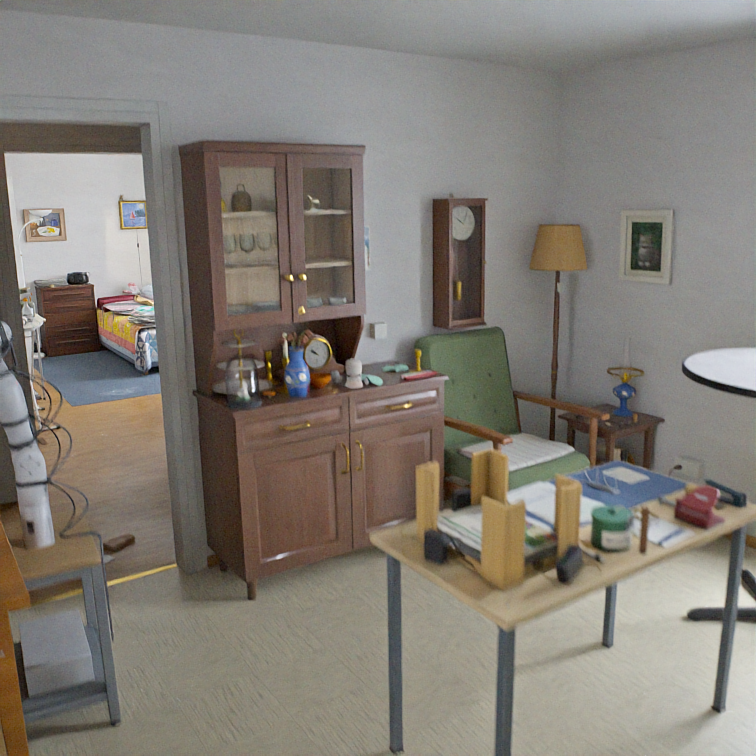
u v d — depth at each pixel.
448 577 1.898
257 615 3.112
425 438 3.551
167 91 3.043
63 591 3.320
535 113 4.178
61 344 8.829
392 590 2.166
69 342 8.842
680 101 3.623
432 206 3.894
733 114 3.405
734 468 3.658
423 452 3.558
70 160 8.912
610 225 4.090
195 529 3.453
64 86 2.823
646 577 3.365
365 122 3.585
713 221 3.571
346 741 2.356
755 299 3.448
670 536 2.079
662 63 3.674
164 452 5.241
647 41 3.415
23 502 2.350
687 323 3.772
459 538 1.982
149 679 2.683
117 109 2.936
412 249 3.872
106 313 8.646
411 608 3.150
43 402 6.677
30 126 4.201
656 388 3.986
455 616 3.081
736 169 3.434
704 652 2.782
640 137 3.847
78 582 3.402
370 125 3.603
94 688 2.395
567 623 3.009
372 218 3.704
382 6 2.781
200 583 3.387
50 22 2.754
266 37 3.234
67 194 8.964
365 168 3.631
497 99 4.009
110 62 2.899
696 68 3.525
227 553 3.279
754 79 3.297
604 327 4.226
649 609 3.096
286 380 3.153
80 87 2.855
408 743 2.342
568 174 4.288
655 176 3.806
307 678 2.684
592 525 2.050
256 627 3.021
